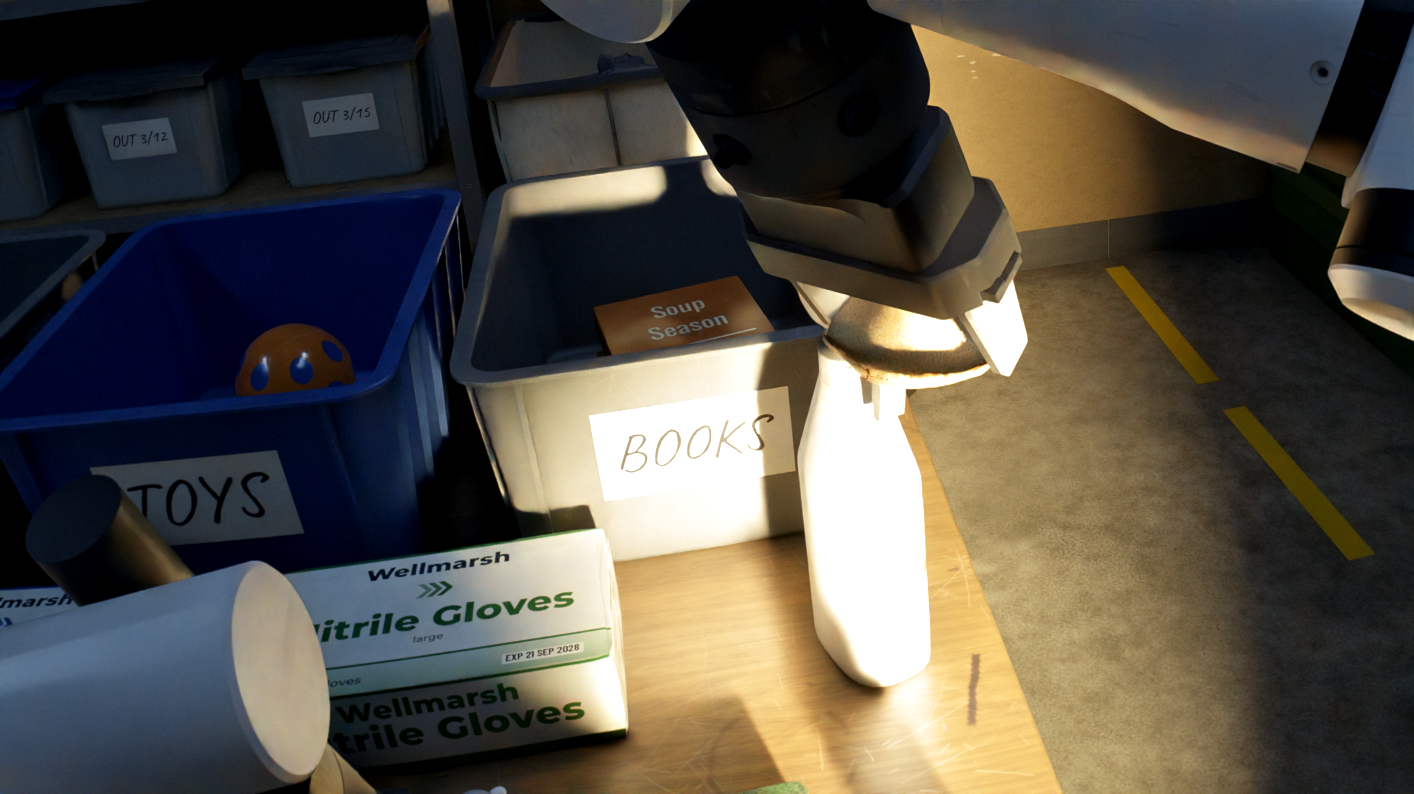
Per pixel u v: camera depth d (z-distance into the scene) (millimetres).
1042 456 2148
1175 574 1815
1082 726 1545
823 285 490
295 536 768
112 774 289
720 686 696
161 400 972
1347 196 289
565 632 658
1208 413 2227
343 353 973
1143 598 1771
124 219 2085
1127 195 2853
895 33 409
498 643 651
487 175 2618
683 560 812
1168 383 2339
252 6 2439
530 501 779
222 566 769
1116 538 1912
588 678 641
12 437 702
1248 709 1538
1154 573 1822
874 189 433
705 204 1087
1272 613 1708
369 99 2126
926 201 440
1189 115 304
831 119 399
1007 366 502
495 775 637
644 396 764
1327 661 1602
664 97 2026
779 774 629
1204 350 2444
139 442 726
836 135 404
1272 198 2780
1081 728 1542
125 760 289
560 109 2004
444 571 715
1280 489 1986
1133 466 2093
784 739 653
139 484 737
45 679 295
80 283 971
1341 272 257
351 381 971
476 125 2441
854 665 685
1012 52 329
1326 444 2093
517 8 2521
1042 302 2706
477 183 2157
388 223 1051
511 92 1967
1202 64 290
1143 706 1567
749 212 483
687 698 688
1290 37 279
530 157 2021
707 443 786
